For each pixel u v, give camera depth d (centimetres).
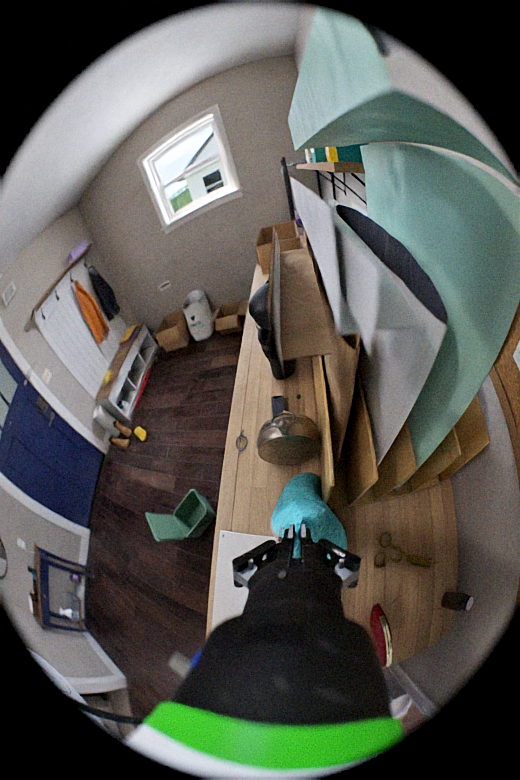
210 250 190.0
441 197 6.1
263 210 156.6
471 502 18.8
